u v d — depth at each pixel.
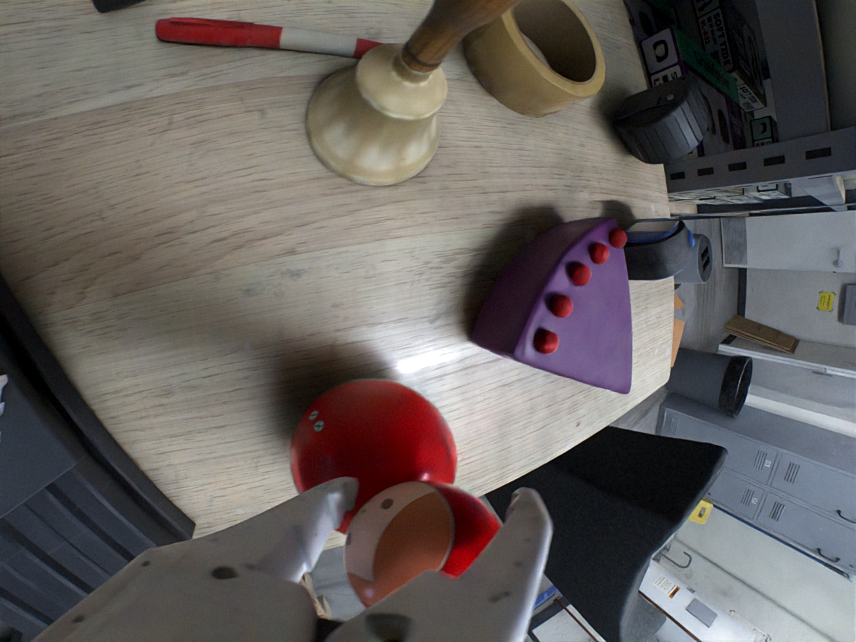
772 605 1.271
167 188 0.132
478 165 0.200
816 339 1.887
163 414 0.143
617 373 0.206
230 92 0.136
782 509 1.106
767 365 1.915
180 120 0.128
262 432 0.168
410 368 0.199
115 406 0.131
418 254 0.192
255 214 0.154
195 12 0.117
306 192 0.163
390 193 0.181
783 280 2.124
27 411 0.079
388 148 0.152
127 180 0.121
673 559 1.963
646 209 0.280
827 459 0.944
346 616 1.203
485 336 0.192
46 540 0.086
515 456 0.245
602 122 0.244
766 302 2.323
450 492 0.094
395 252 0.187
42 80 0.090
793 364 1.766
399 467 0.119
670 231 0.205
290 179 0.158
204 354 0.151
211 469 0.157
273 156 0.153
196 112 0.131
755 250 1.960
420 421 0.136
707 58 0.285
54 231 0.107
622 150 0.258
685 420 1.770
